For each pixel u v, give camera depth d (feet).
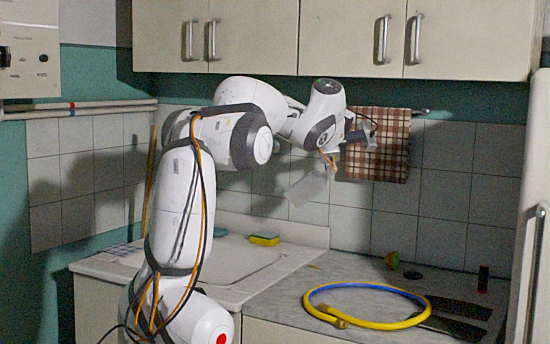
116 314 5.698
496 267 5.745
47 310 6.365
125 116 7.110
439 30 4.777
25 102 5.850
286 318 4.769
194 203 3.249
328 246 6.573
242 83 3.664
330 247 6.588
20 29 4.813
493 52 4.601
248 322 4.956
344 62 5.205
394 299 5.137
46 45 5.058
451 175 5.840
